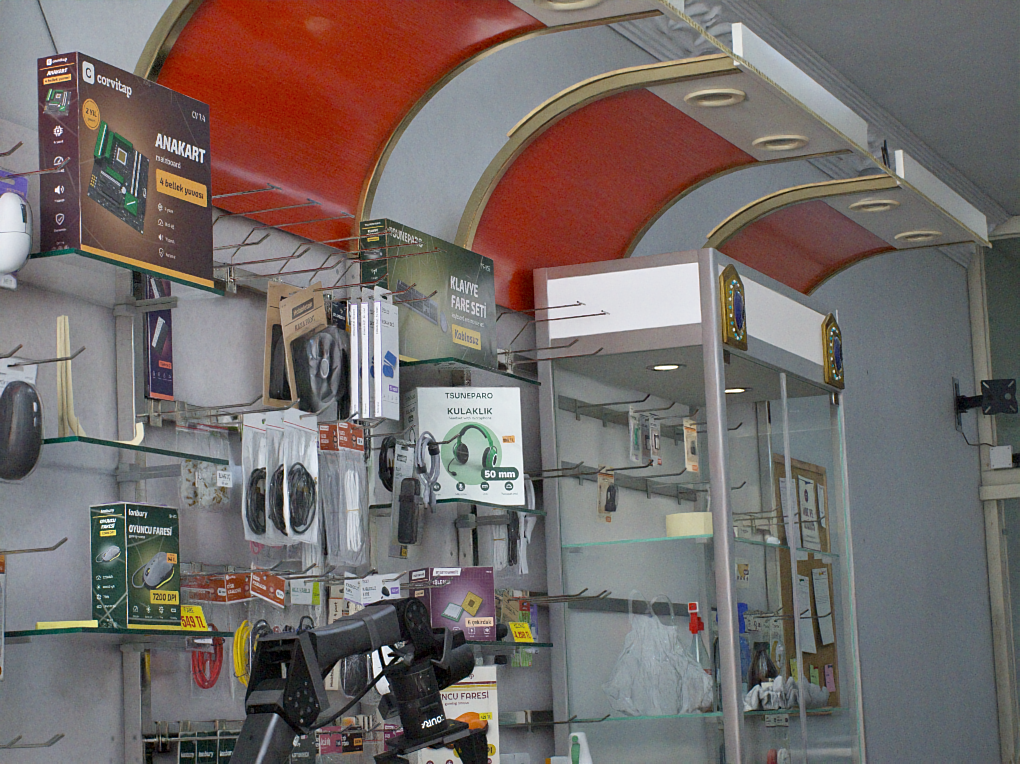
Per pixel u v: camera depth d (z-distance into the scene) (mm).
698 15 6091
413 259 4317
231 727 3724
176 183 3411
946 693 8179
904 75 6977
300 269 4125
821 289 7219
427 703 3368
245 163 3921
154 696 3572
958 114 7466
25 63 3455
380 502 4322
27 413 3048
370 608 3355
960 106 7367
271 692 3171
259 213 3971
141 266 3306
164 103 3402
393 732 4282
